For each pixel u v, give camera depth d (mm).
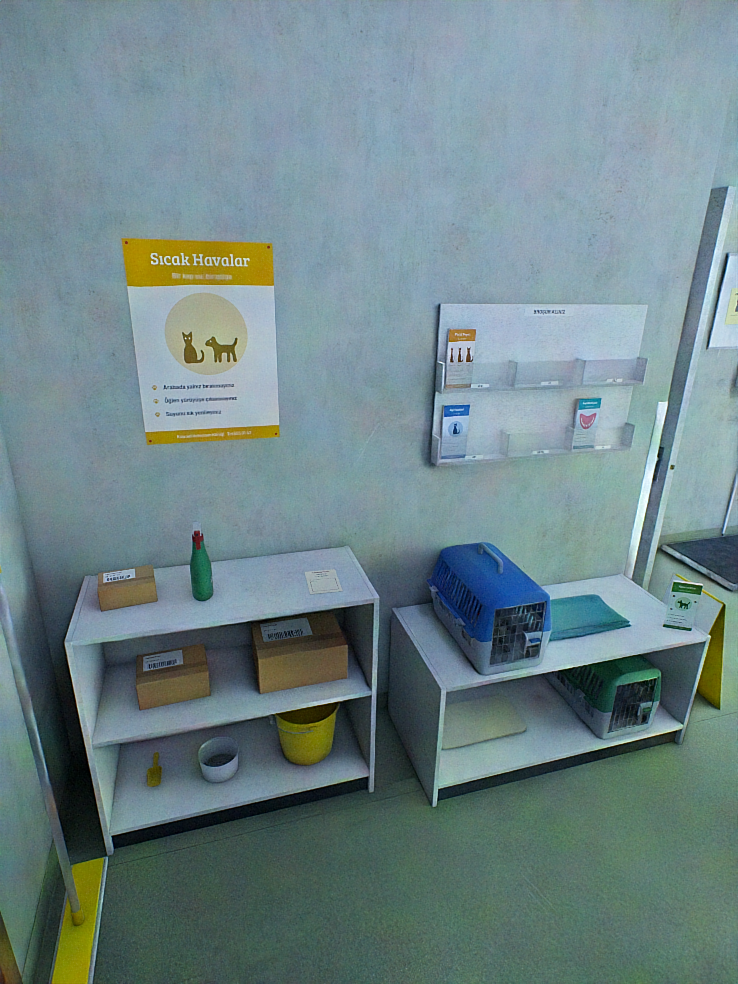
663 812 2059
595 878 1829
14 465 1742
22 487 1770
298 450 1986
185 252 1673
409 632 2162
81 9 1425
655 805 2086
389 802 2075
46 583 1894
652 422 2388
